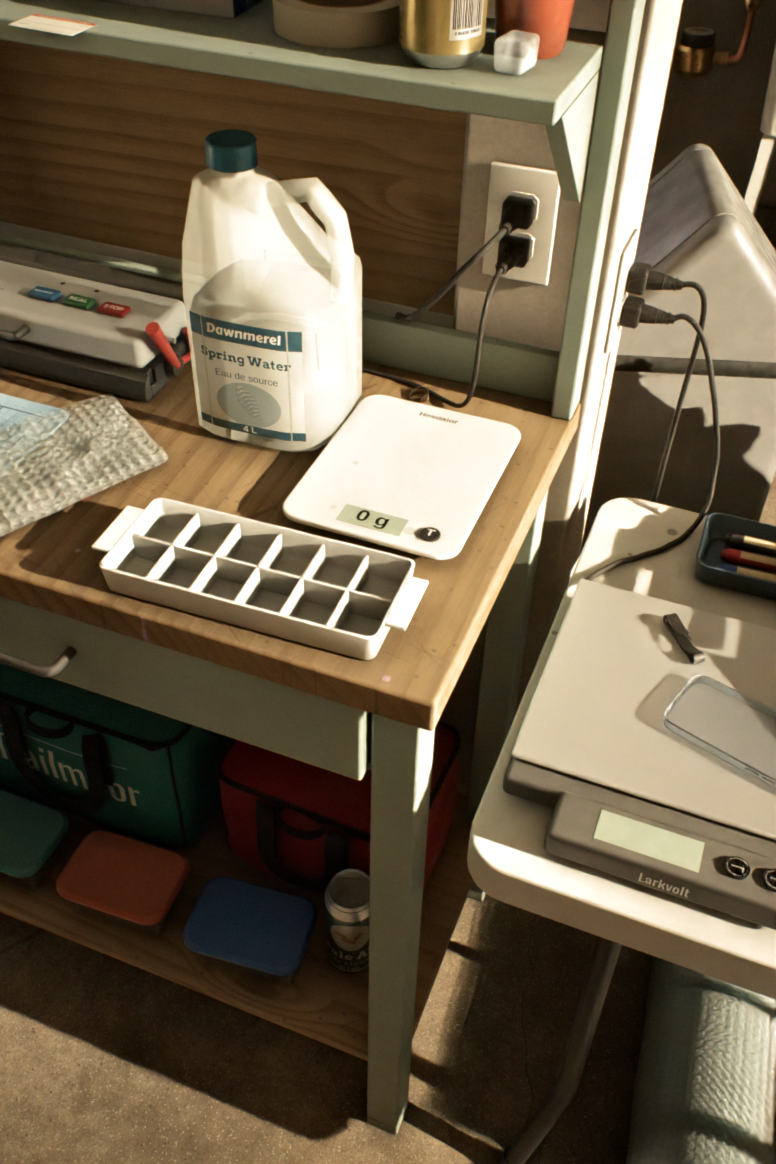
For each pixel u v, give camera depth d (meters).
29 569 0.920
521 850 0.906
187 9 0.918
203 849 1.530
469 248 1.092
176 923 1.444
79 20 0.896
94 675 0.987
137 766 1.395
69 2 0.935
